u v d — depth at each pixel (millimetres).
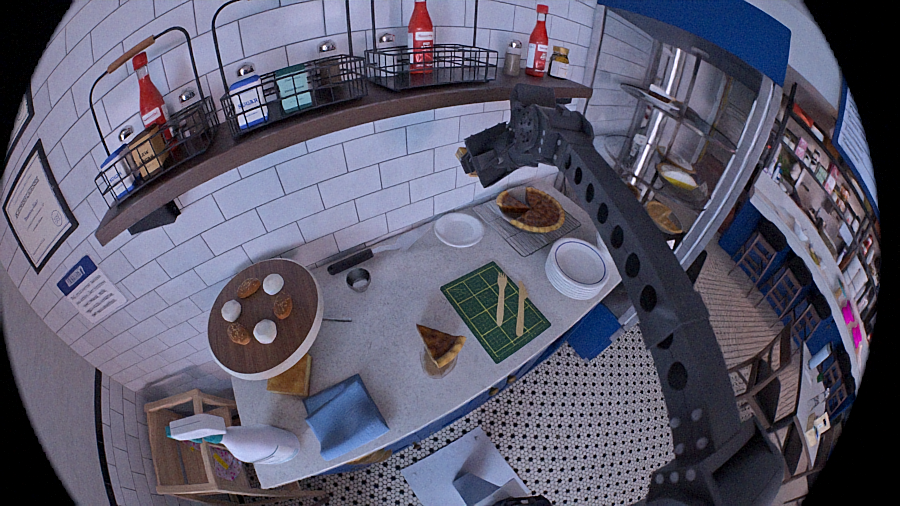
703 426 69
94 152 181
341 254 747
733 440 52
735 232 1861
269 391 459
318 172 551
